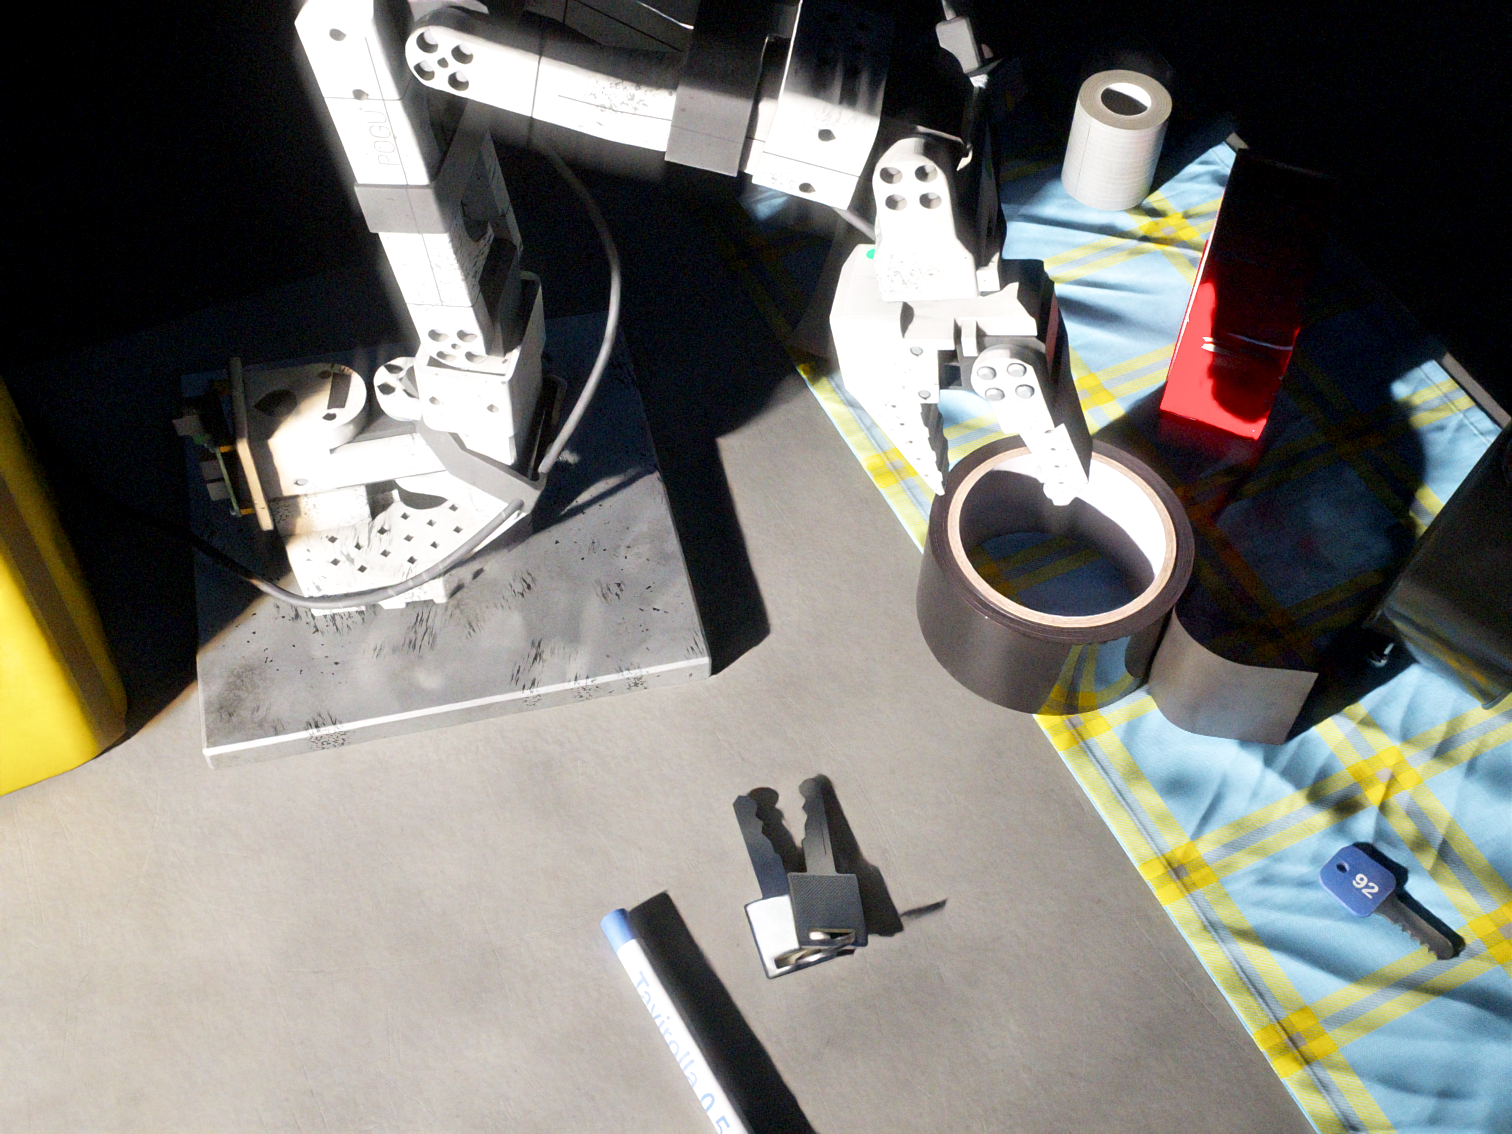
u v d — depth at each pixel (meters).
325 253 2.013
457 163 0.552
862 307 0.570
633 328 0.791
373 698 0.658
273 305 0.794
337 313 0.792
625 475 0.723
